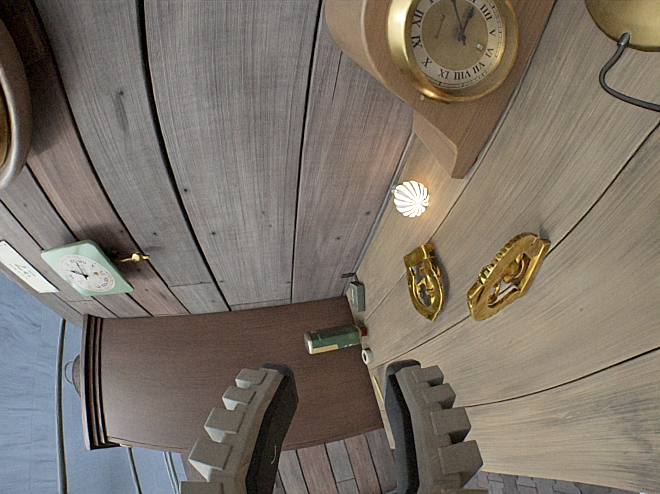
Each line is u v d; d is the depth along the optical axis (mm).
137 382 599
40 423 447
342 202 511
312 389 720
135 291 599
